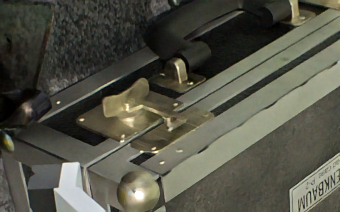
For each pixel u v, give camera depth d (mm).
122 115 616
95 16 669
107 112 609
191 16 699
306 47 684
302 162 673
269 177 647
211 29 730
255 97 628
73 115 634
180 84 654
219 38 715
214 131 595
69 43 659
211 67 675
